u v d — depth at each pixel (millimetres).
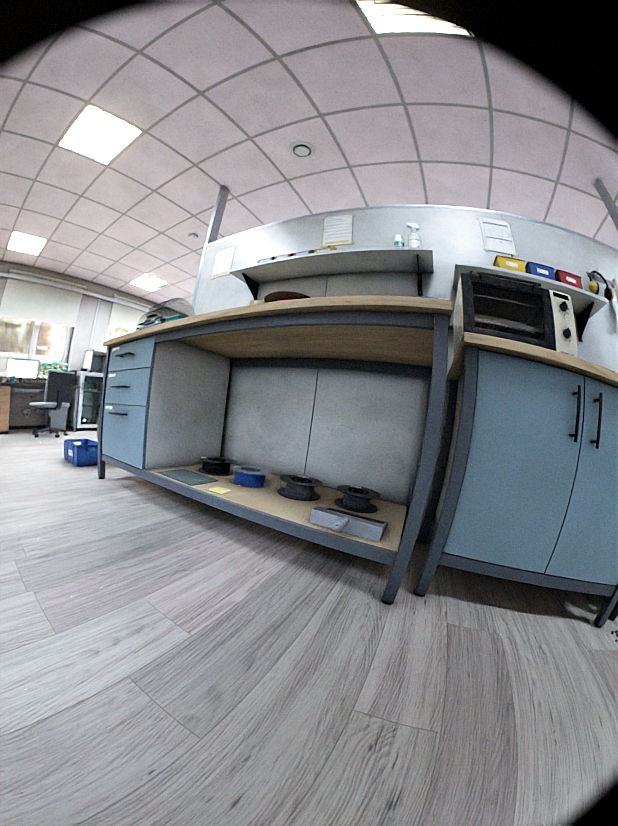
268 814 146
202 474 1395
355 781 197
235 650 507
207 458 1492
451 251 947
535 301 523
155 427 1329
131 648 449
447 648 490
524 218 613
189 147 1142
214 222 1790
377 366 1242
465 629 549
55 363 3434
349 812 139
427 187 1227
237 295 1699
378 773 205
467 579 823
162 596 653
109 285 3935
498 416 594
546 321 474
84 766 159
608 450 369
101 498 1270
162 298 4764
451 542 692
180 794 165
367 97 499
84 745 197
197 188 1718
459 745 213
